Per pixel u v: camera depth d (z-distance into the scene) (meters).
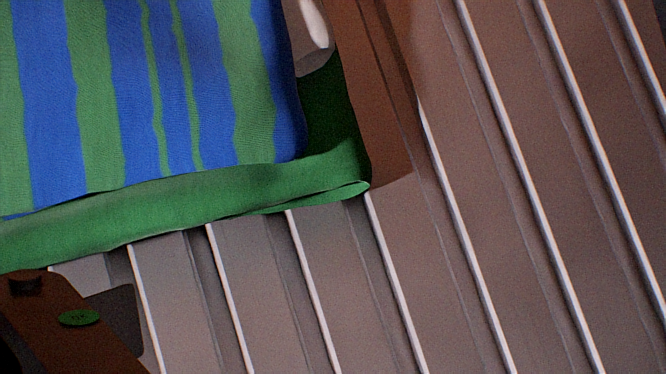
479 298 0.707
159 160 0.677
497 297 0.694
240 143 0.679
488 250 0.703
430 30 0.744
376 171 0.717
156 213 0.682
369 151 0.721
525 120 0.727
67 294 0.275
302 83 0.722
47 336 0.260
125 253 0.715
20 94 0.693
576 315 0.695
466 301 0.707
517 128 0.725
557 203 0.711
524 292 0.695
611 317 0.691
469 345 0.686
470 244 0.704
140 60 0.693
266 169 0.698
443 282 0.697
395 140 0.723
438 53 0.740
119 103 0.683
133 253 0.702
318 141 0.703
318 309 0.693
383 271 0.712
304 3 0.720
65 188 0.676
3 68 0.699
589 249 0.703
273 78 0.692
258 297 0.694
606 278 0.698
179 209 0.683
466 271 0.712
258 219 0.708
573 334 0.701
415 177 0.716
